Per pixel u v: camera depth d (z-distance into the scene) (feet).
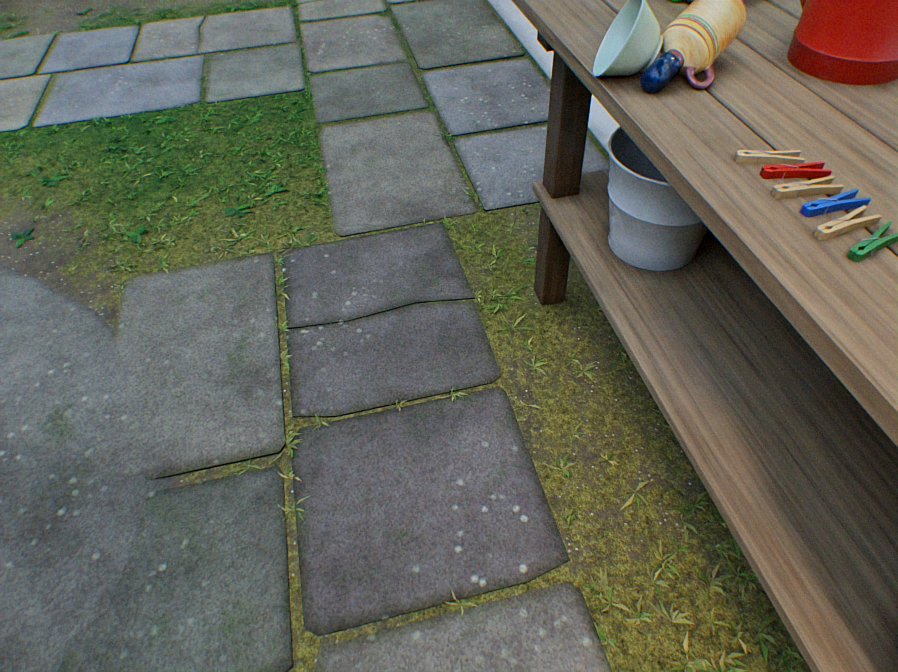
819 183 2.296
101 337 5.575
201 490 4.472
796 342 3.685
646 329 3.802
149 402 5.039
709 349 3.672
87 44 10.321
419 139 7.792
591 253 4.319
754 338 3.719
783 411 3.349
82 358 5.404
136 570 4.077
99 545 4.205
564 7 3.657
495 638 3.712
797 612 2.639
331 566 4.051
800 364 3.568
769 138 2.566
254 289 5.942
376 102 8.516
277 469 4.578
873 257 2.034
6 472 4.629
